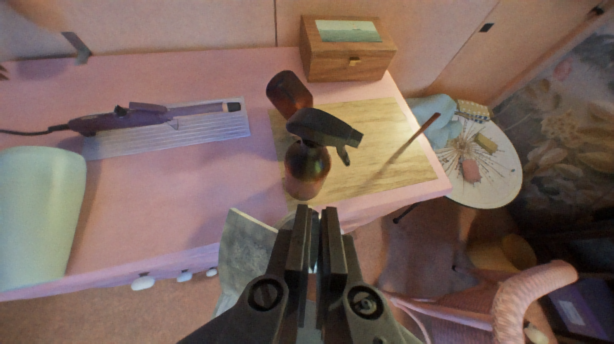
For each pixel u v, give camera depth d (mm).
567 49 926
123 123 359
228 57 518
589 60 886
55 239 265
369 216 492
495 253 992
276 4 483
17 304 822
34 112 385
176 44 507
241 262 125
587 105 916
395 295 871
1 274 229
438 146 849
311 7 508
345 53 451
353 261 70
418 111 846
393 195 407
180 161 381
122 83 441
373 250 1110
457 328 609
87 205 327
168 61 487
